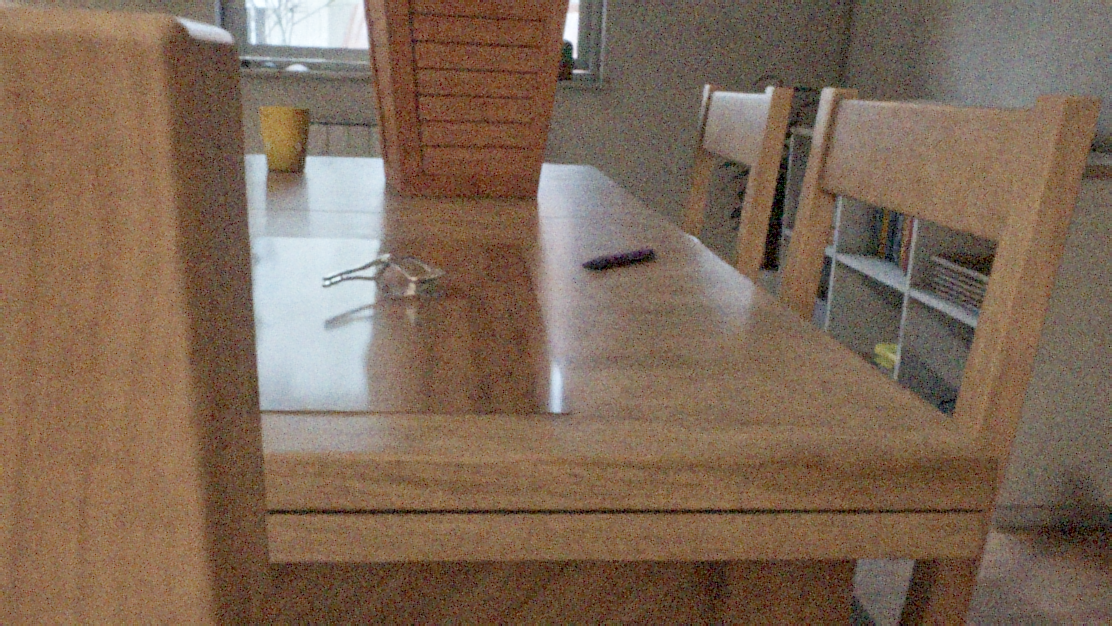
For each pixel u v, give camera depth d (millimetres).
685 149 3966
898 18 3461
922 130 768
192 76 91
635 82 3882
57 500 102
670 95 3907
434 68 1162
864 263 2764
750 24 3865
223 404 104
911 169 779
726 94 1392
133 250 94
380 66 1264
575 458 388
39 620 107
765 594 454
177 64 89
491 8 1155
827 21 3889
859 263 2760
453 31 1152
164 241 94
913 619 682
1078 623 1712
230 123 106
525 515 394
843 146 917
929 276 2434
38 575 105
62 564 105
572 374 495
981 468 405
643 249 823
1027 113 632
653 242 923
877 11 3641
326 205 1088
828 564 453
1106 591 1829
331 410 425
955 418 661
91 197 92
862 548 411
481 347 534
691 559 406
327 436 397
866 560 1912
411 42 1142
